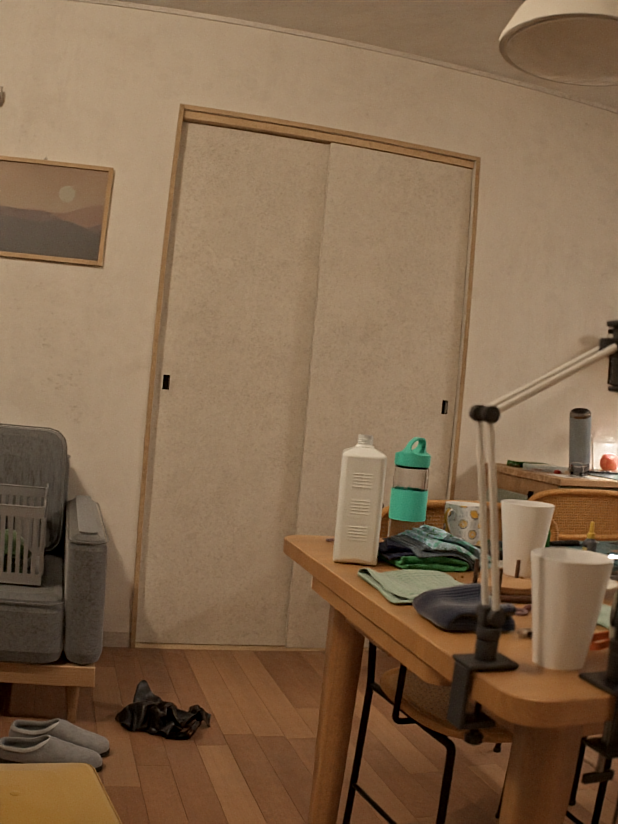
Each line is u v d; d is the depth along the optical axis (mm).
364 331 3272
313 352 3217
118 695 2517
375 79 3244
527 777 851
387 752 2274
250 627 3200
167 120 3021
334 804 1506
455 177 3370
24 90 2869
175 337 3100
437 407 3365
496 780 2108
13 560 2298
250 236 3170
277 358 3209
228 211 3144
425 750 2303
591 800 1978
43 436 2666
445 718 1464
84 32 2922
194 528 3133
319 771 1505
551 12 1242
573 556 912
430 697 1575
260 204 3178
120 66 2965
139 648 3025
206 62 3055
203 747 2199
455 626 976
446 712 1495
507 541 1359
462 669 838
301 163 3219
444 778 1401
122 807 1787
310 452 3221
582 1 1224
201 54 3048
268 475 3208
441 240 3356
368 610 1126
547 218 3472
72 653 2195
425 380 3348
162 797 1867
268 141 3180
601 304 3555
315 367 3220
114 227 2978
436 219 3349
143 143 2999
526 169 3440
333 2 2869
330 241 3227
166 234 3026
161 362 3087
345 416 3258
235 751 2195
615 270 3575
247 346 3176
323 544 1525
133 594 3018
